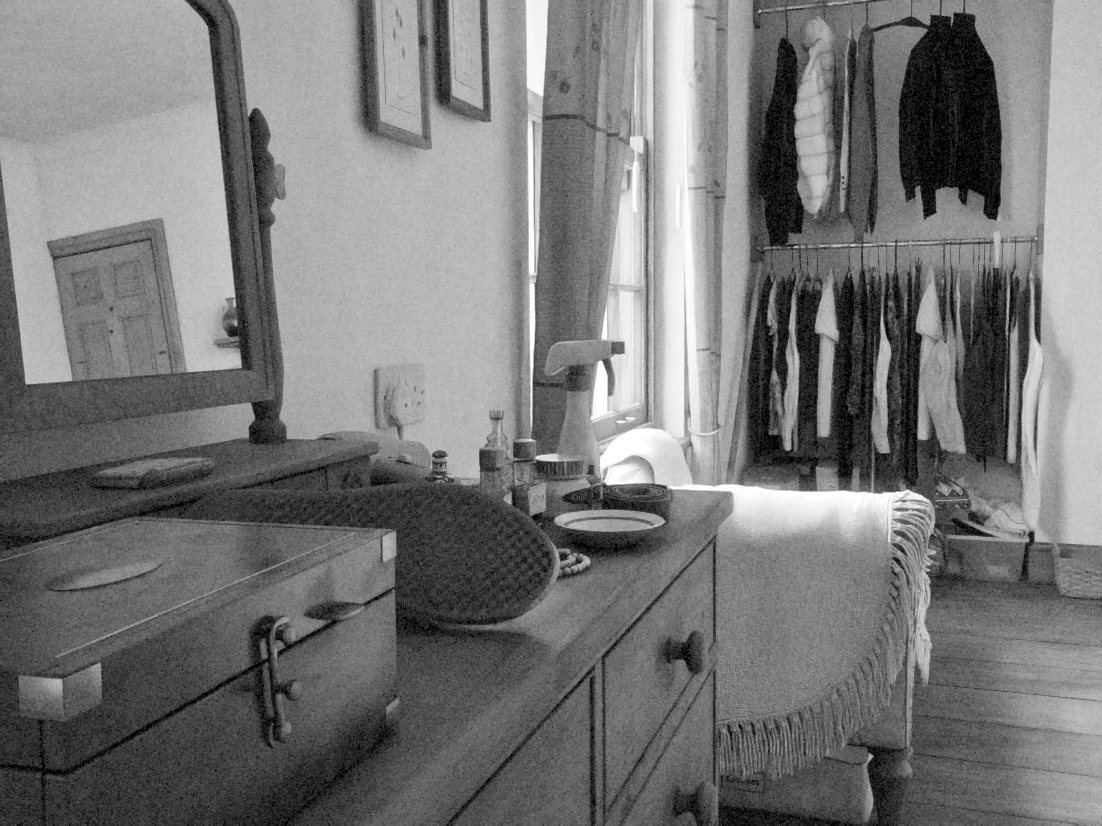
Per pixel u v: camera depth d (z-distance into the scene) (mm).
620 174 2317
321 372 1381
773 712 2114
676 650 1050
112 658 345
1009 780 2599
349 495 752
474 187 1840
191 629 384
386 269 1543
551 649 687
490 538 732
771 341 4847
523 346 2082
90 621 384
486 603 720
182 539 525
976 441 4379
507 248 1992
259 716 428
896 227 4905
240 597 414
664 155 3467
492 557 727
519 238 2050
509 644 698
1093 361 4389
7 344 776
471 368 1843
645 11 3394
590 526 1040
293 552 493
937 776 2621
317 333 1370
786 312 4646
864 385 4911
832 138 4636
